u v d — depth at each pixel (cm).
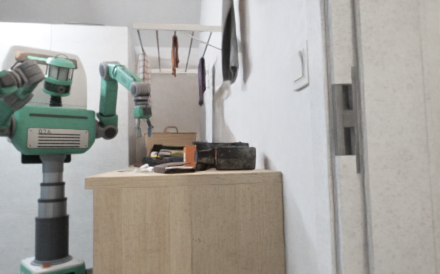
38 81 120.1
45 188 183.2
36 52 199.7
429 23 100.1
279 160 89.5
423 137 59.5
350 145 60.5
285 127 84.6
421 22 61.8
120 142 241.3
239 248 84.4
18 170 230.6
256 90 111.6
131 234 81.1
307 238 72.0
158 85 308.2
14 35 236.7
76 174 235.6
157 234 81.9
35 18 279.9
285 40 83.7
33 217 229.7
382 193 57.6
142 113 166.3
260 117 107.2
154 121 305.3
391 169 58.2
